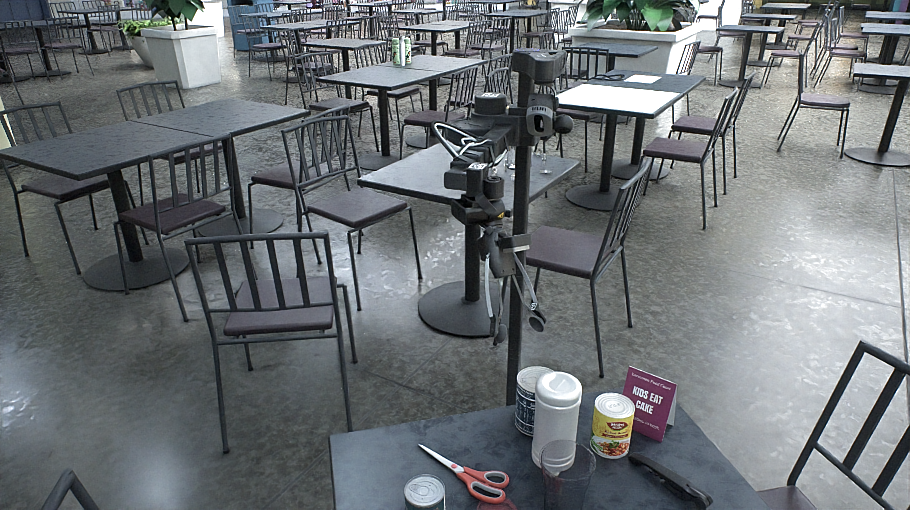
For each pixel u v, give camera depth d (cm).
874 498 135.7
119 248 321.1
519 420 128.5
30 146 325.5
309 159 554.7
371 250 383.0
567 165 291.7
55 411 248.8
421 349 286.6
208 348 288.2
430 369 272.7
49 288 341.1
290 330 220.6
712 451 123.7
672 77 497.8
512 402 205.1
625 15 689.9
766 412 246.1
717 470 119.1
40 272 358.5
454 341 292.4
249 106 409.5
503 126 160.3
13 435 236.4
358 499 113.2
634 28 753.1
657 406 125.5
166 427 240.0
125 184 375.2
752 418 243.0
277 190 481.8
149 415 246.3
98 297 331.8
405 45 559.3
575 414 109.3
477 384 263.0
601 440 121.3
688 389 259.3
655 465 117.2
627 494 114.0
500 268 130.0
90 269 358.0
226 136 304.0
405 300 327.3
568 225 416.8
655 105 405.9
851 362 141.6
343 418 244.1
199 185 475.3
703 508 109.3
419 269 347.0
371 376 268.4
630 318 300.3
